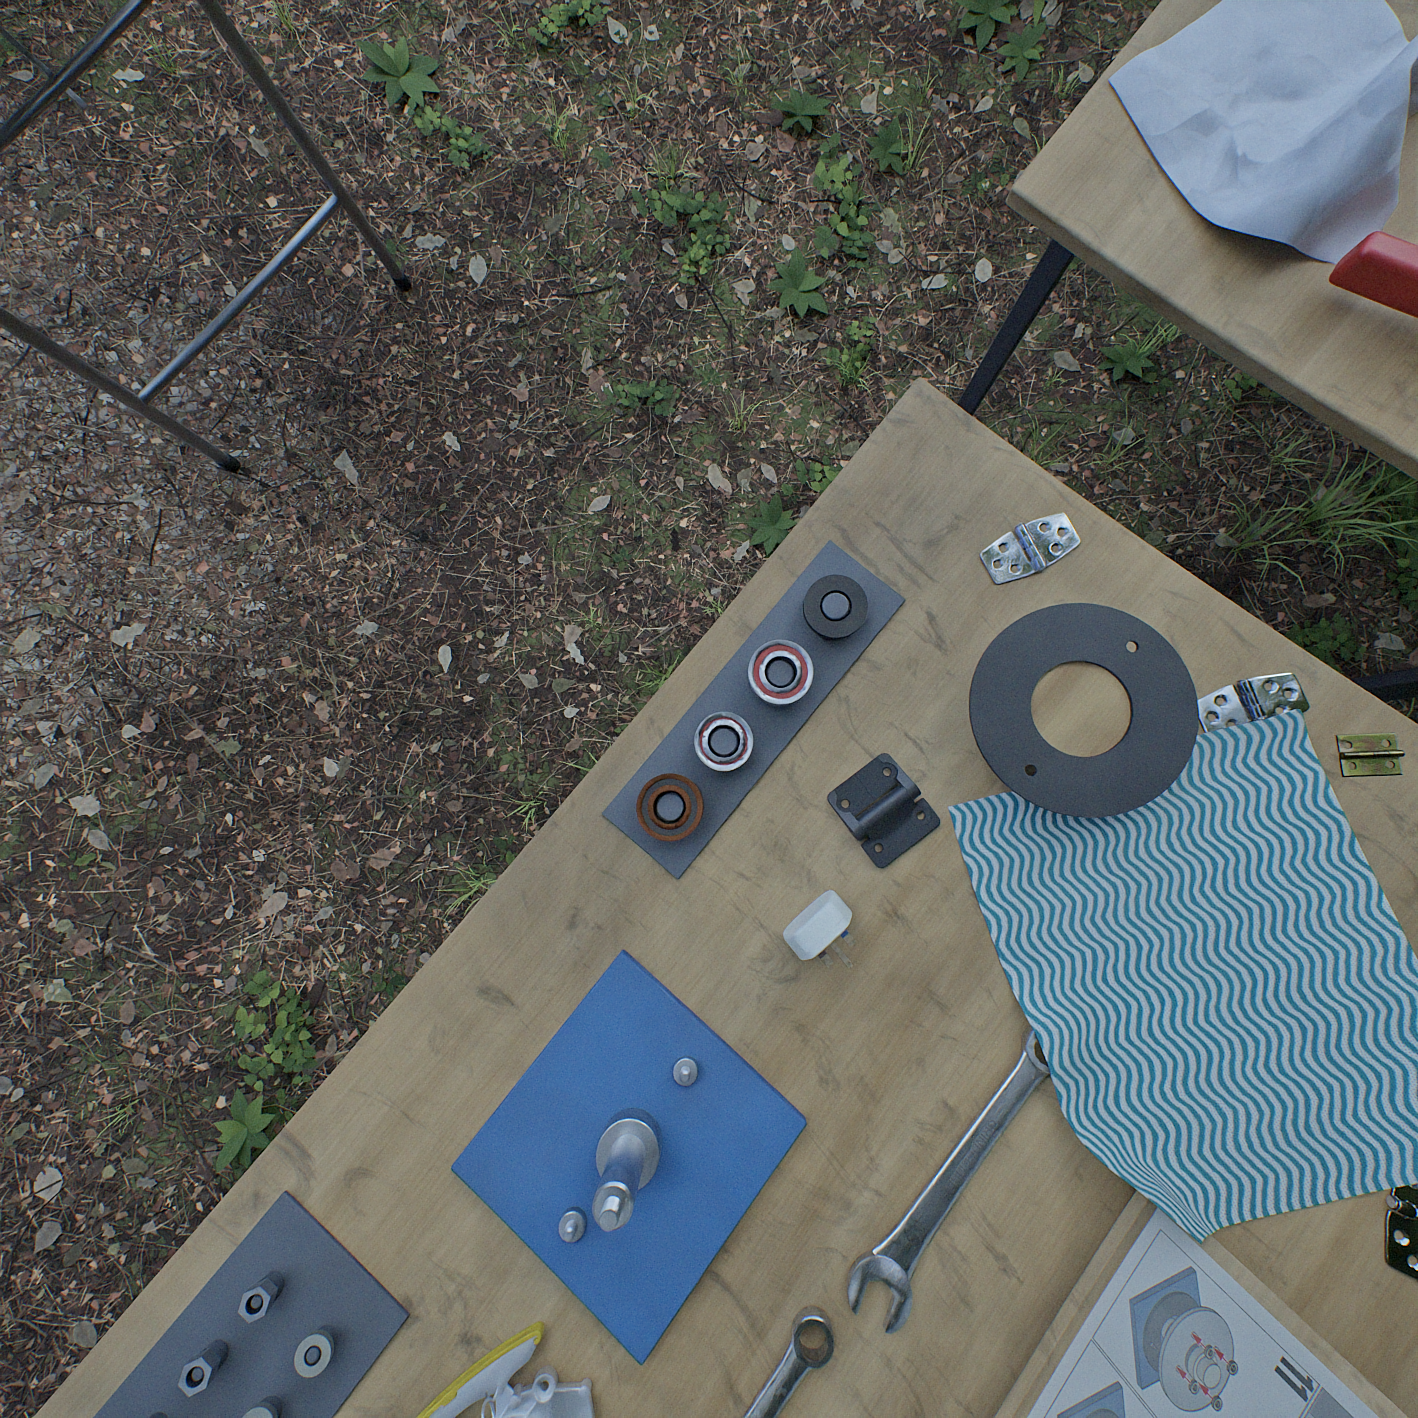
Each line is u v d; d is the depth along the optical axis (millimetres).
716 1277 577
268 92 1133
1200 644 627
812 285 1469
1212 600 631
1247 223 644
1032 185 675
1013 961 598
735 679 624
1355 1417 464
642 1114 572
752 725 619
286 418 1461
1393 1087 587
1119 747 584
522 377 1467
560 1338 574
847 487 647
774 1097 579
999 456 648
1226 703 620
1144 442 1437
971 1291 575
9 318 1072
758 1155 574
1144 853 607
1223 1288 521
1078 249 678
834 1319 574
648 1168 557
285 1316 575
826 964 580
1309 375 652
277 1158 591
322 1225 584
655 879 610
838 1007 597
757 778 614
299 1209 583
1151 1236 555
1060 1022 584
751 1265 578
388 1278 580
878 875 608
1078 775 582
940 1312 574
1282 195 632
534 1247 570
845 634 609
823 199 1499
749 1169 573
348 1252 581
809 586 633
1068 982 595
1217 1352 508
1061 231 675
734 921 605
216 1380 572
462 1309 577
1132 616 596
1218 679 624
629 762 621
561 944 605
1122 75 678
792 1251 578
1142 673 591
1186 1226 530
